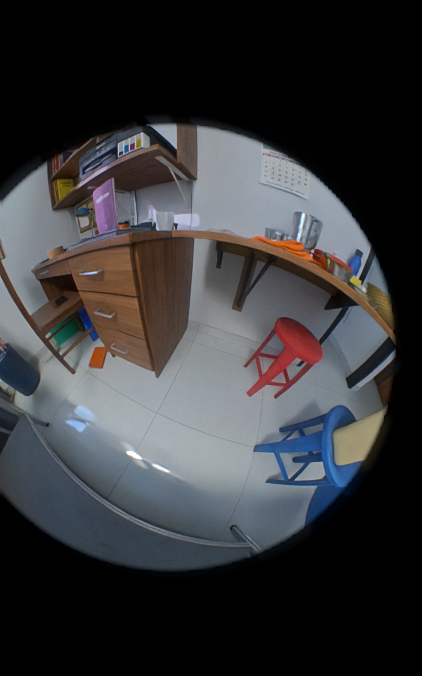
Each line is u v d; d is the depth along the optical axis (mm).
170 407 685
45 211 384
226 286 737
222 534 181
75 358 912
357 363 514
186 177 294
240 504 292
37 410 582
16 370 518
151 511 303
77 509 161
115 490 364
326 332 516
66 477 242
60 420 574
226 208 401
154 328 545
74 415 613
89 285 434
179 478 428
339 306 324
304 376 746
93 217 628
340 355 808
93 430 570
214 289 789
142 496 358
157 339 611
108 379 798
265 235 379
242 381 775
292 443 282
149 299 433
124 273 334
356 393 478
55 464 264
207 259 665
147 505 325
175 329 821
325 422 191
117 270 335
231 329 946
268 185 203
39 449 282
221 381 785
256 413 623
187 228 566
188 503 334
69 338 1078
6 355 440
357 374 467
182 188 383
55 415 589
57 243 659
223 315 896
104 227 368
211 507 307
